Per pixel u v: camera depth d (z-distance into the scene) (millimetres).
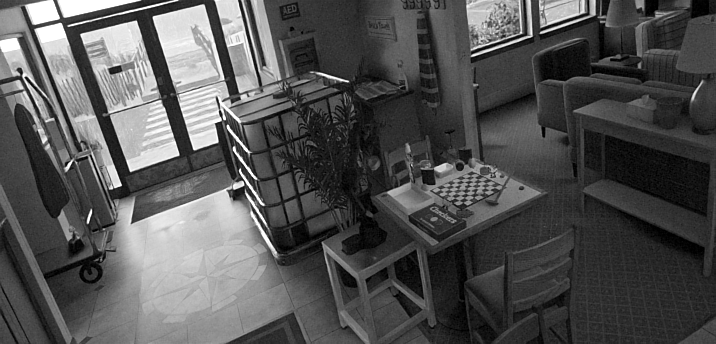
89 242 4702
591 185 3803
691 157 2819
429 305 2965
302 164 3047
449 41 3816
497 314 2302
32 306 3265
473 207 2686
